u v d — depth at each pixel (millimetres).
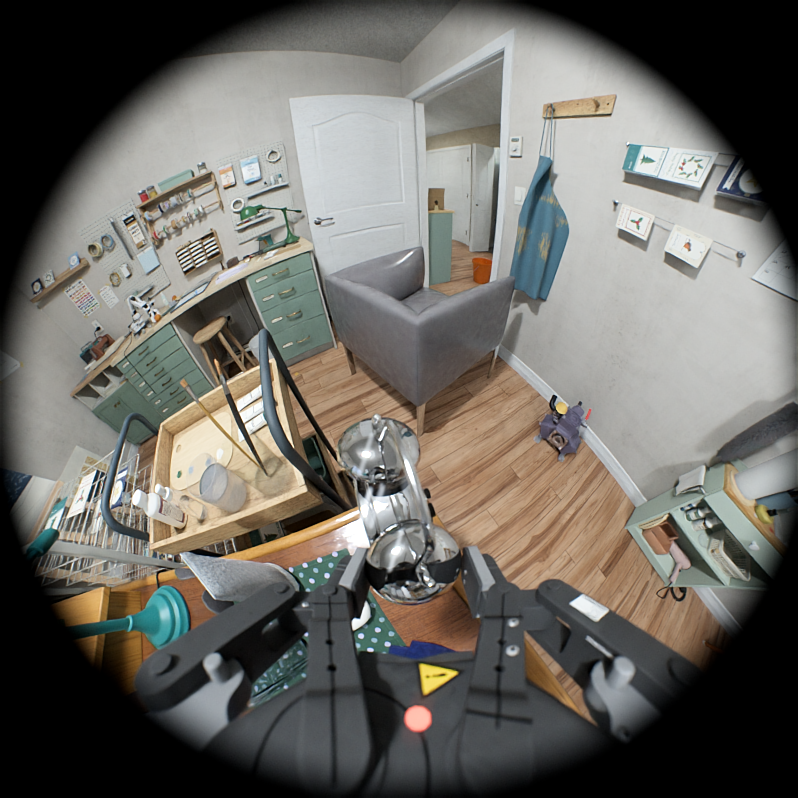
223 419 458
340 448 121
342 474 1025
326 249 1569
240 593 142
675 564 463
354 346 1206
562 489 1005
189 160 547
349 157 1048
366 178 1241
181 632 142
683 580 374
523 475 1090
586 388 1063
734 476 252
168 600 168
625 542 709
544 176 604
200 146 524
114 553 156
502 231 1081
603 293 743
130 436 1086
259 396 494
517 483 1066
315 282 1333
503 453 1183
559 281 947
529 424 1284
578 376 1092
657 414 650
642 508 733
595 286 766
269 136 723
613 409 918
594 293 790
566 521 889
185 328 1071
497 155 2228
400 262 1206
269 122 640
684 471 514
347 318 1073
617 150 293
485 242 3317
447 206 3567
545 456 1142
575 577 683
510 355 1562
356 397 1482
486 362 1631
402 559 83
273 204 1153
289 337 1502
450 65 424
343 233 1533
